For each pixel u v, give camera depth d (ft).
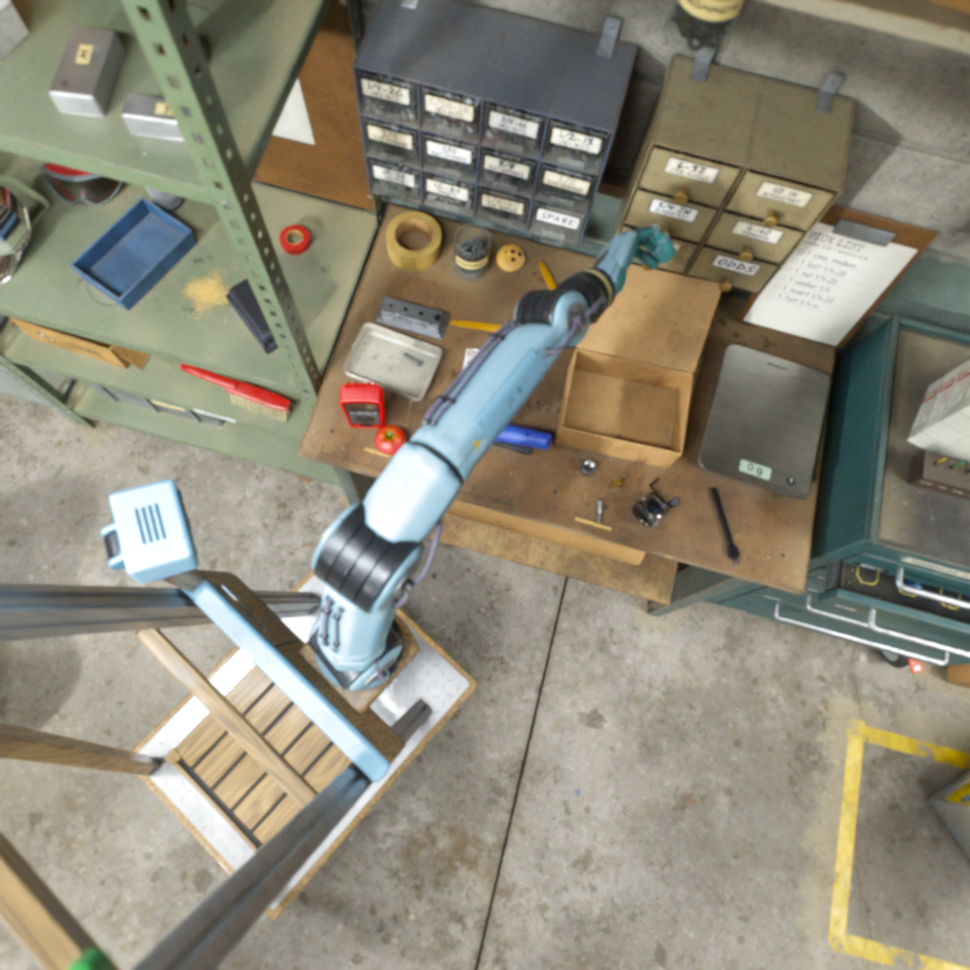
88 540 7.097
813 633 7.189
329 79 4.113
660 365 4.498
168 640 3.827
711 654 7.078
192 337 4.854
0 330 5.968
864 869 6.584
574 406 4.689
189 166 2.927
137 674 6.756
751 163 3.285
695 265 4.011
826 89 3.401
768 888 6.497
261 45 3.128
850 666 7.113
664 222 3.757
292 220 5.160
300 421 5.830
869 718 6.976
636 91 3.724
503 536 6.527
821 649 7.147
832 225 4.166
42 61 3.045
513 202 3.915
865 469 4.353
